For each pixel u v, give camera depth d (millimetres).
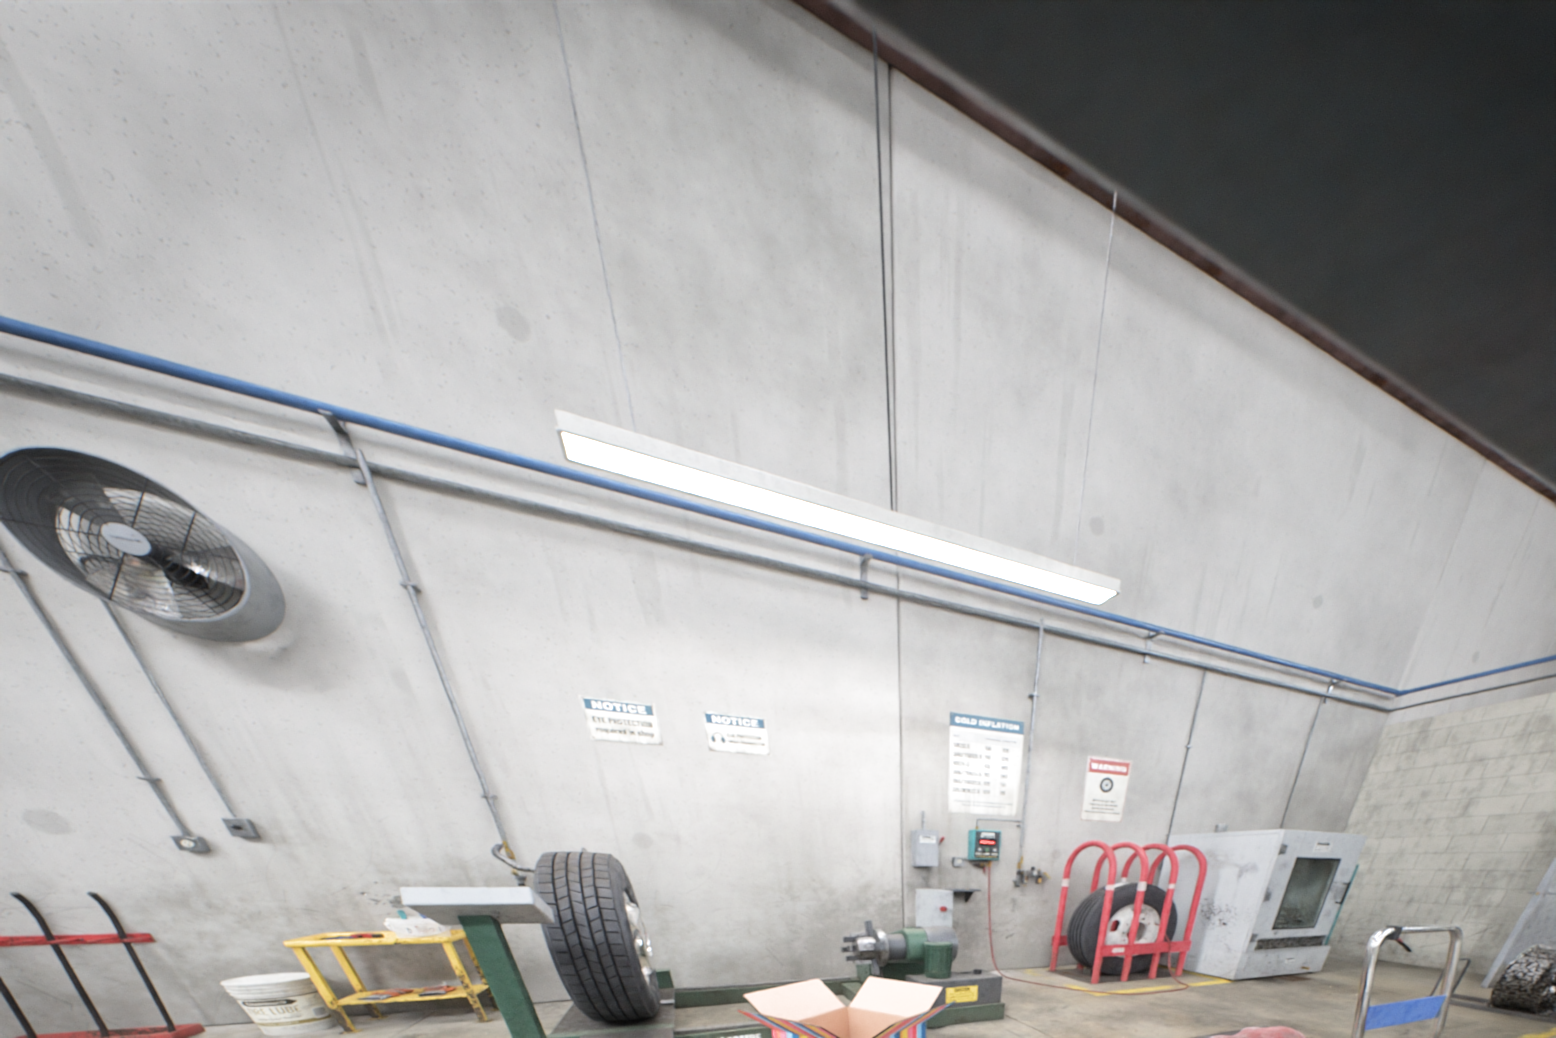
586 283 2229
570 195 2118
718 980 3816
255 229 1897
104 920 2512
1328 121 61
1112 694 4009
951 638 3397
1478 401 97
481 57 1917
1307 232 72
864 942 2892
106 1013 2657
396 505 2296
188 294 1903
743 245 2346
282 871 2674
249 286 1941
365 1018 3029
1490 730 4654
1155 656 4006
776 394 2595
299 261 1957
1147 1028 3110
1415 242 73
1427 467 4185
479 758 2772
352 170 1918
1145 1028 3109
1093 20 54
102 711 2225
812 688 3220
